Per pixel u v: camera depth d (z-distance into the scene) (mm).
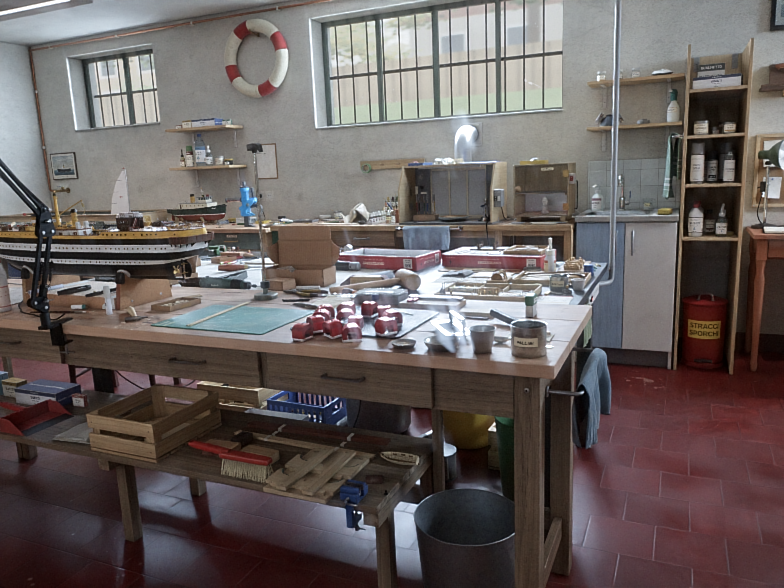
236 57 4901
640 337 3597
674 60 3731
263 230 4402
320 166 4823
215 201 5289
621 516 2127
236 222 4942
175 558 1999
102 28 5261
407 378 1424
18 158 5766
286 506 2283
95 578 1916
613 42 3844
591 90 3946
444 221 3960
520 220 3856
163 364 1724
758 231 3465
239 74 4894
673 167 3569
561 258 4219
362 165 4614
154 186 5526
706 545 1949
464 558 1496
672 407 3035
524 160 4195
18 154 5765
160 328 1679
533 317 1624
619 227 3530
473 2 4298
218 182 5239
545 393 1371
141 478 2545
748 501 2185
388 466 1812
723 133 3291
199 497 2374
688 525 2059
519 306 1756
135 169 5577
